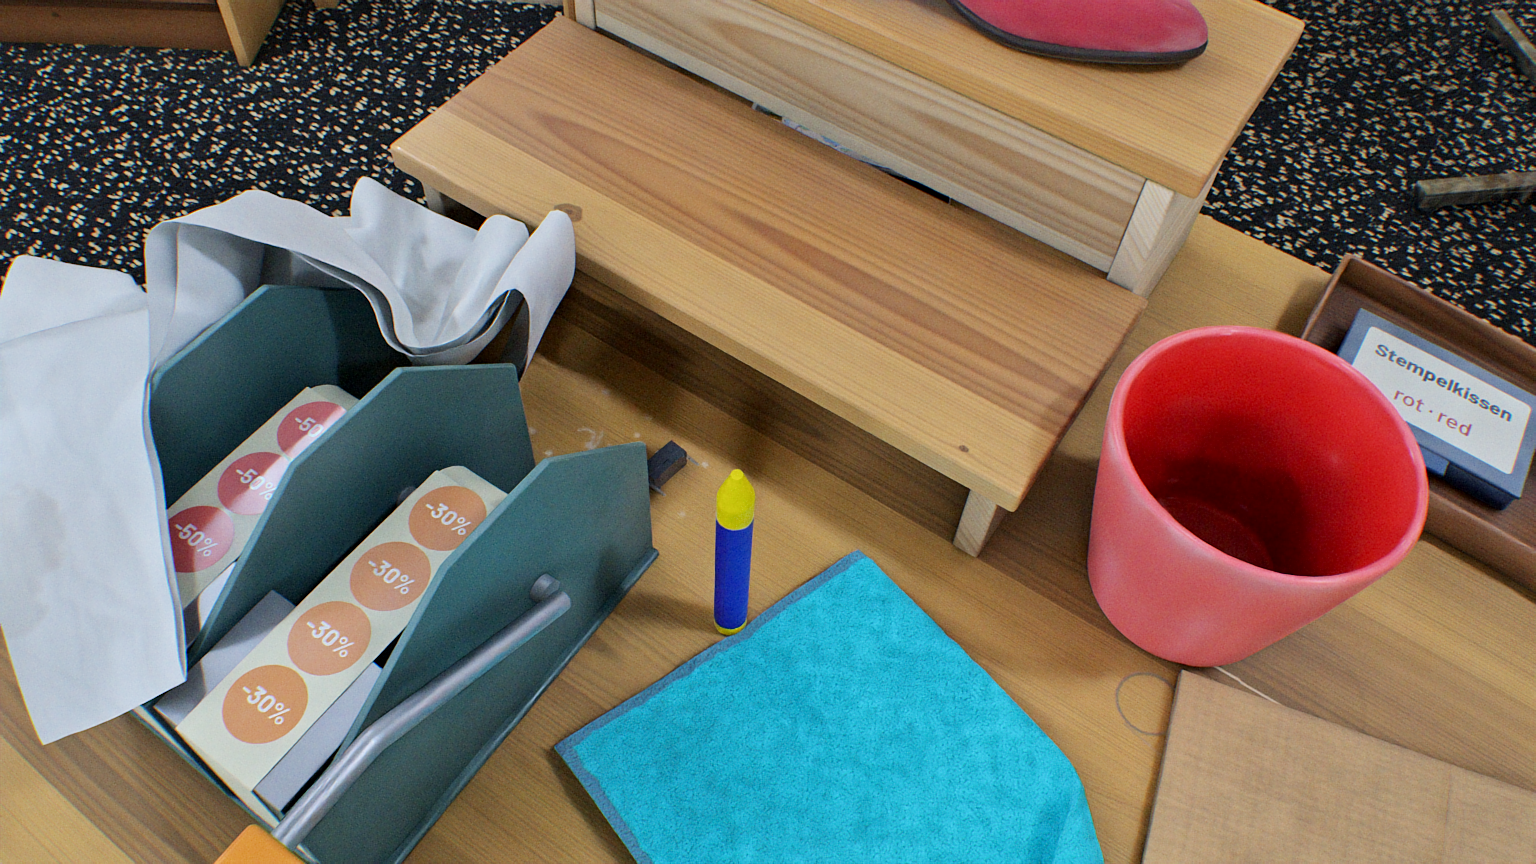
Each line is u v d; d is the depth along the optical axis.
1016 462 0.437
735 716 0.438
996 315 0.477
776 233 0.498
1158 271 0.549
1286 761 0.437
